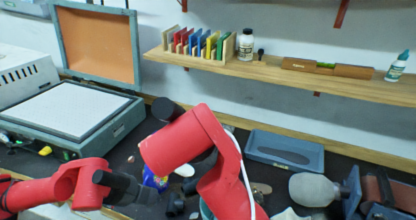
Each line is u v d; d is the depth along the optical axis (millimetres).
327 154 1212
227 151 371
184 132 366
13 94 1402
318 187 843
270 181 1072
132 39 1224
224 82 1311
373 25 948
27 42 1776
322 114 1188
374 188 795
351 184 834
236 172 378
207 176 423
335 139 1226
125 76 1392
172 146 366
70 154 1071
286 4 1020
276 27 1077
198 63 1056
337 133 1207
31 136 1124
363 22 954
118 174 661
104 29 1364
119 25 1314
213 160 560
